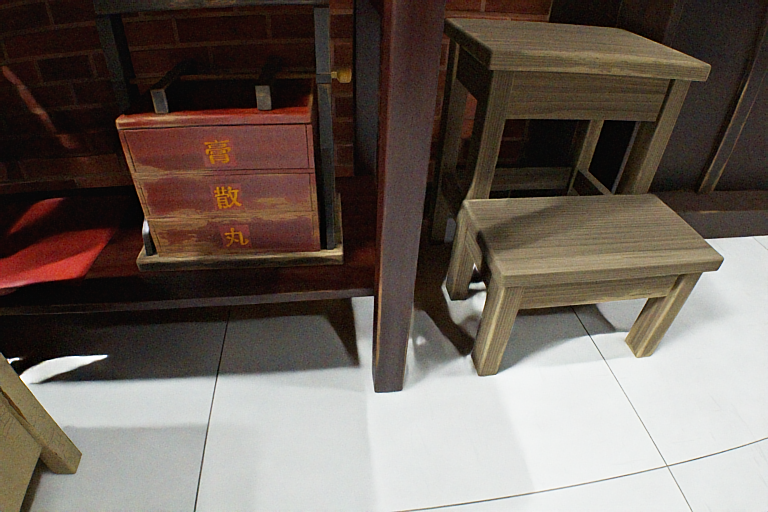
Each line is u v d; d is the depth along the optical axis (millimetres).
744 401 590
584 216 596
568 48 520
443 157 766
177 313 719
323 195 578
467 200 622
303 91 507
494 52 489
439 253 868
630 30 705
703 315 738
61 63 677
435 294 772
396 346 546
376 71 669
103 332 678
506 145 877
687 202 907
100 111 737
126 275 545
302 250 559
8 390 390
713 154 882
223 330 692
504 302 537
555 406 594
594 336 699
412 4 308
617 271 513
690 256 528
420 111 360
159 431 547
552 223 579
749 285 806
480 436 557
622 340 692
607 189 752
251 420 568
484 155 587
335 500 488
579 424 570
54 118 734
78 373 611
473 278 809
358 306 743
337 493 495
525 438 555
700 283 810
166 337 676
